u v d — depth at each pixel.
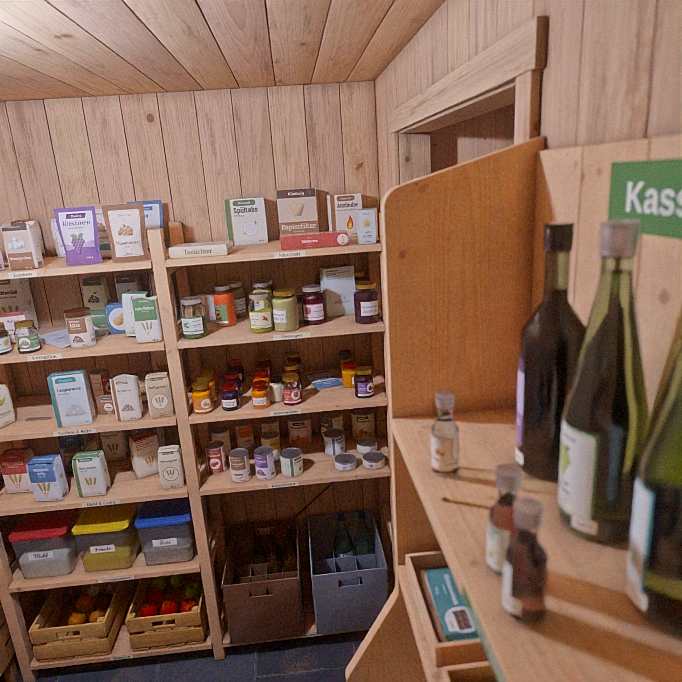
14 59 1.400
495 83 0.884
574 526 0.556
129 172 2.092
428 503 0.637
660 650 0.425
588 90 0.649
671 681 0.399
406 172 1.761
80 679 2.224
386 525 2.554
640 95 0.556
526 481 0.664
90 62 1.485
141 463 2.139
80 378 1.922
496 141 1.825
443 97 1.173
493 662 0.438
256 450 2.091
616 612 0.463
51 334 2.108
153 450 2.159
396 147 1.744
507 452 0.734
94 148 2.059
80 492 2.041
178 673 2.222
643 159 0.538
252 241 2.102
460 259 0.799
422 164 1.758
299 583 2.186
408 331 0.822
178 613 2.198
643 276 0.554
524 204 0.785
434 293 0.809
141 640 2.212
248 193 2.149
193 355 2.253
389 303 0.808
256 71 1.754
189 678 2.196
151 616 2.191
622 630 0.445
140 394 1.984
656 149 0.518
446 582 0.865
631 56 0.565
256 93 2.054
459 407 0.864
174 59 1.518
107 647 2.208
